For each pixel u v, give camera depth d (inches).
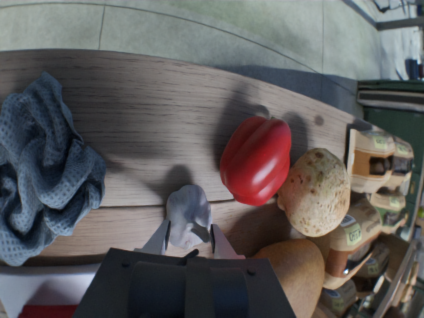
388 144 14.70
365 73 77.62
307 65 56.00
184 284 3.17
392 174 19.20
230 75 9.32
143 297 2.87
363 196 19.79
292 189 9.91
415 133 54.77
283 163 8.07
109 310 2.81
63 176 5.43
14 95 4.42
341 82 66.78
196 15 38.44
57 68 5.77
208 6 39.26
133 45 33.79
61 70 5.87
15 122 4.51
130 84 7.32
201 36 39.77
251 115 10.22
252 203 8.39
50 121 5.31
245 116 10.06
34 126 5.49
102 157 7.20
